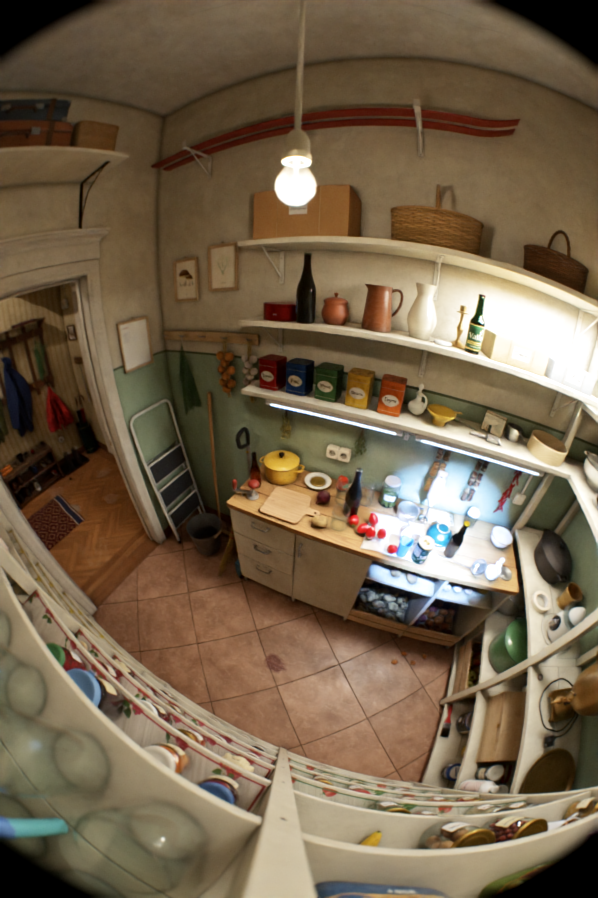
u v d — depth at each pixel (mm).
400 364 1192
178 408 1991
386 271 1004
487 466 1217
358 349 1244
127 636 1439
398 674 1325
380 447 1450
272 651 1498
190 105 712
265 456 1661
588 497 701
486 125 357
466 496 1350
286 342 1380
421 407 1130
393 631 1508
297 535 1364
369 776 722
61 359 2618
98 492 2639
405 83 397
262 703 1193
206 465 2176
